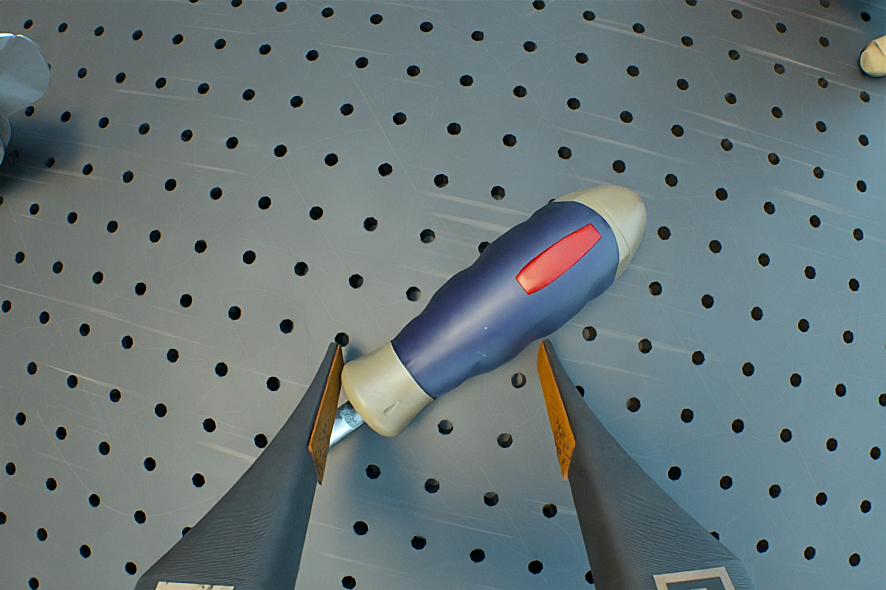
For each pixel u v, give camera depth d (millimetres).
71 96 215
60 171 211
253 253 211
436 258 203
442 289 174
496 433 196
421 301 202
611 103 210
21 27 220
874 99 209
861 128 208
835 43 212
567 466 147
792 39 213
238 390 199
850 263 201
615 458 132
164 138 211
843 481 191
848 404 194
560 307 164
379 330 201
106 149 211
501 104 210
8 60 145
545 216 167
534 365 198
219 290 203
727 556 103
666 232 207
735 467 192
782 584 187
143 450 196
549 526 191
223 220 206
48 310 204
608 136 208
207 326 202
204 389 199
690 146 207
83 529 193
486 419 196
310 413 149
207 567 100
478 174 207
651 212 204
